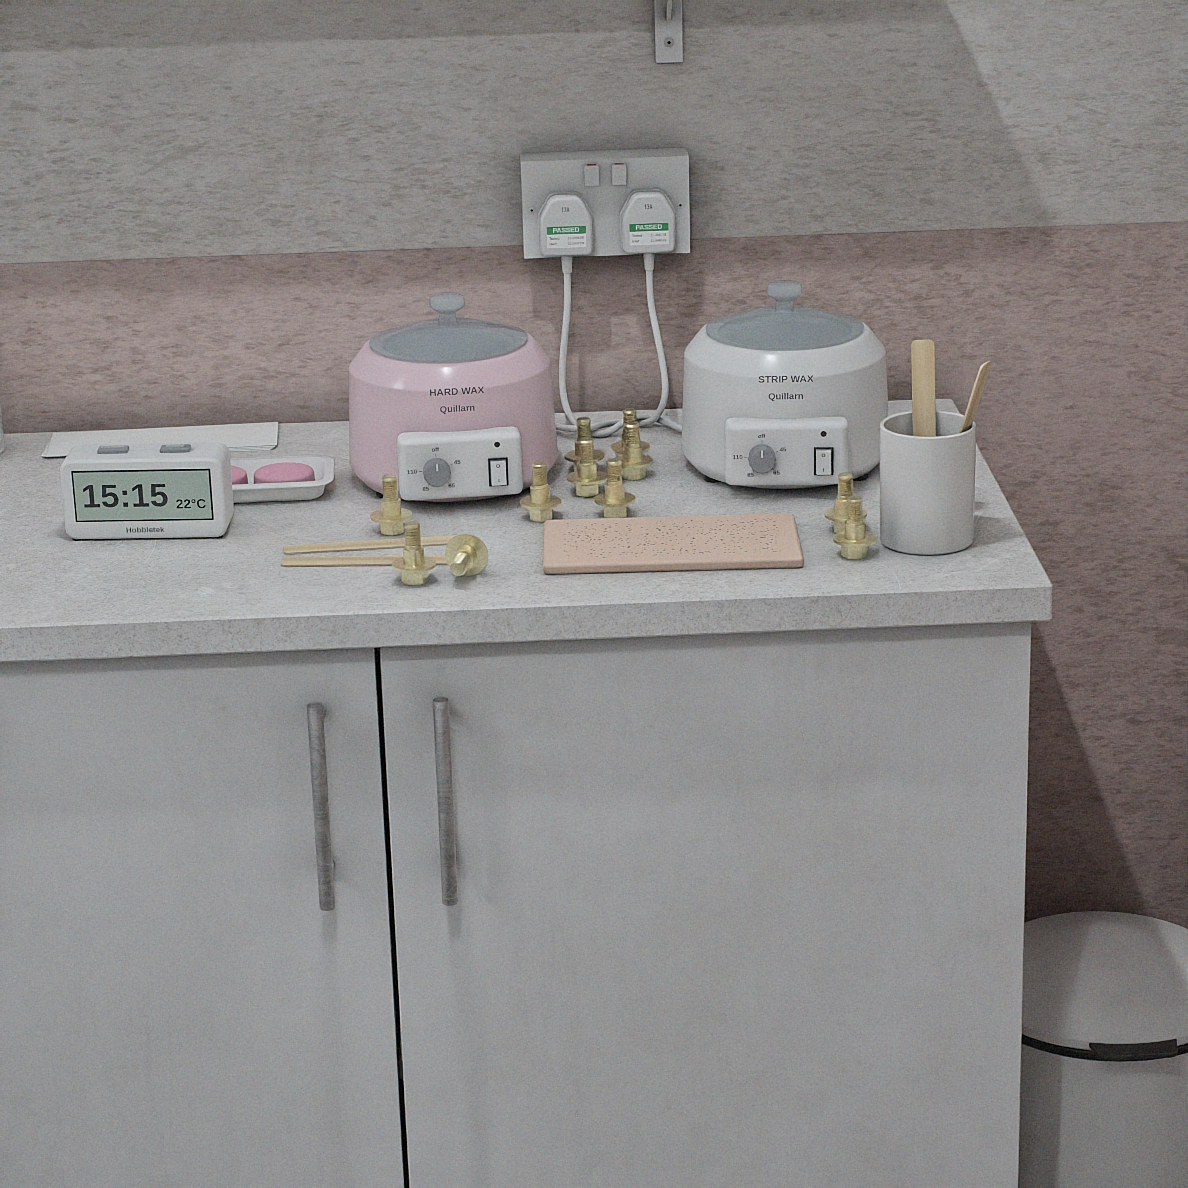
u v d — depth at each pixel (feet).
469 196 8.871
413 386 8.120
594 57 8.748
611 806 7.761
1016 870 7.872
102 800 7.695
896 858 7.845
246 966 7.871
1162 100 8.862
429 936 7.864
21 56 8.677
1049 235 8.983
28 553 7.958
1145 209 8.971
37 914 7.795
